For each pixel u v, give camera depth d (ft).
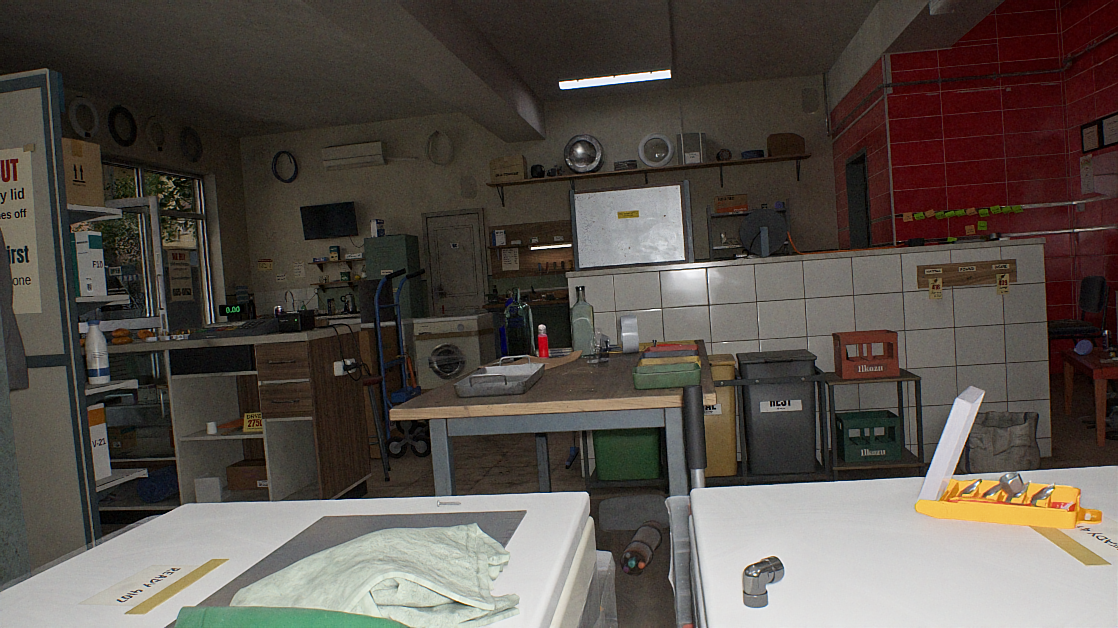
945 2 17.217
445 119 33.181
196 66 23.677
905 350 13.842
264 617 1.887
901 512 2.671
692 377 5.713
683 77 29.918
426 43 18.595
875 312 13.877
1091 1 19.911
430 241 33.480
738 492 3.076
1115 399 15.402
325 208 33.563
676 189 14.749
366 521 3.014
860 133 25.945
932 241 22.550
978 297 13.600
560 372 7.239
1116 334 19.995
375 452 17.723
